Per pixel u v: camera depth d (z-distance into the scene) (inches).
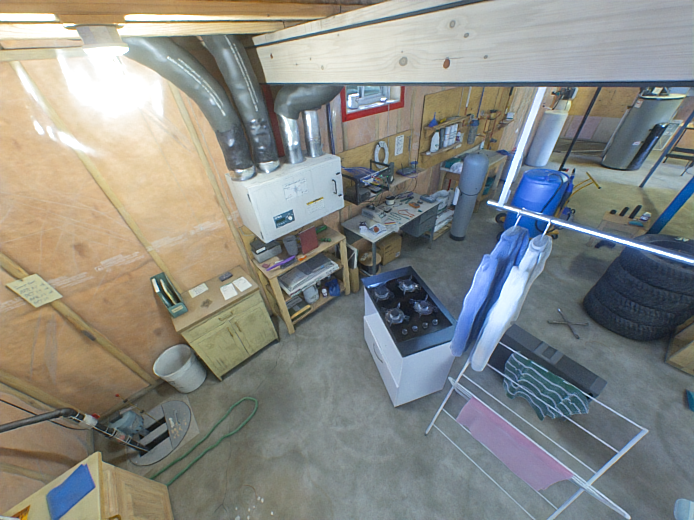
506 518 61.47
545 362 71.87
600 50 22.87
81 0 26.22
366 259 130.60
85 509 42.99
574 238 143.18
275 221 74.04
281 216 74.61
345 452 74.09
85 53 50.09
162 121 62.41
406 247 148.94
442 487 66.62
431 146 132.50
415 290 75.01
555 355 72.05
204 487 70.46
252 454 75.51
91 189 59.53
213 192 78.04
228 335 84.86
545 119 206.53
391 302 72.13
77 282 65.22
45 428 68.48
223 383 93.22
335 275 130.19
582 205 169.83
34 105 48.97
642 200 168.75
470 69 30.90
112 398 86.36
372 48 39.26
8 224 53.57
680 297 79.20
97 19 26.71
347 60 43.76
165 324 85.79
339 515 64.06
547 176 121.70
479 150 171.76
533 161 225.00
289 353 100.67
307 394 87.77
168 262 77.39
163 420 92.01
